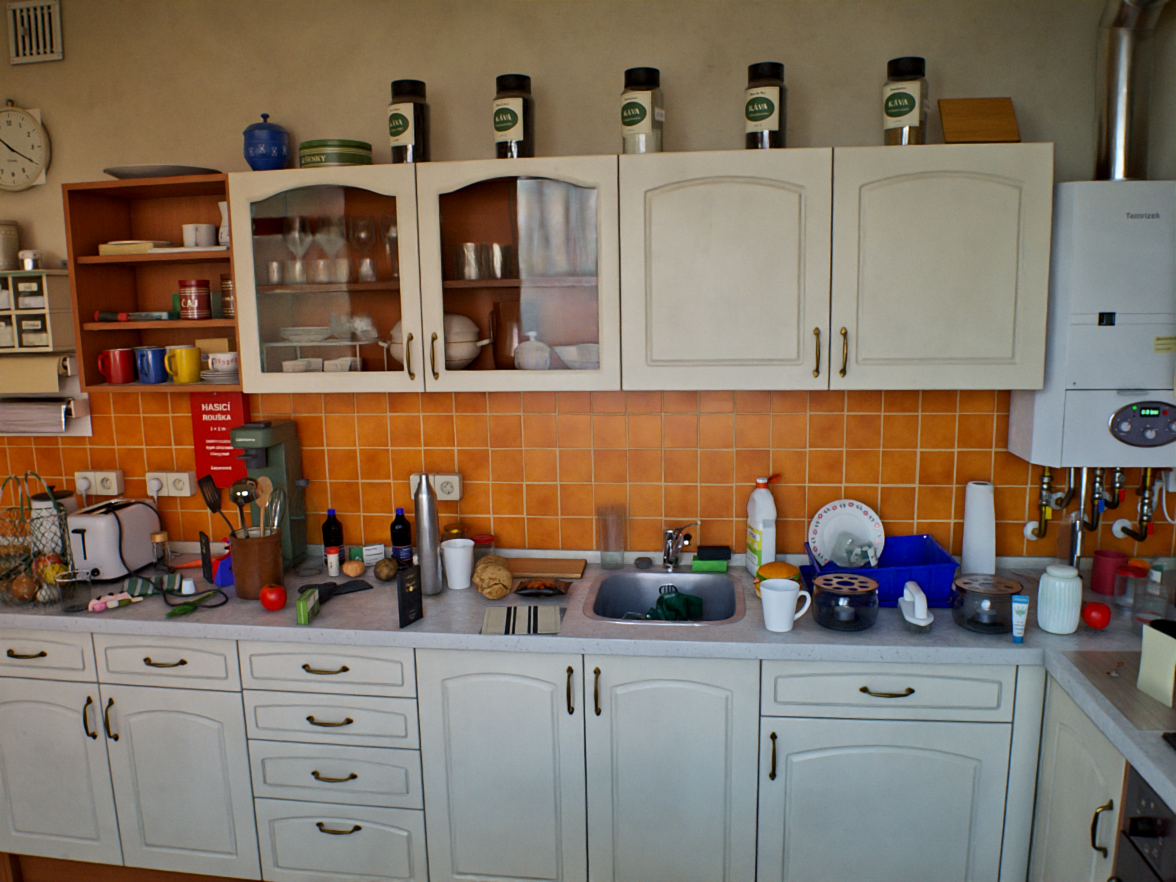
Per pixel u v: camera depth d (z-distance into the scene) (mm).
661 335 2150
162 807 2237
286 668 2124
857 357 2102
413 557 2457
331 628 2074
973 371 2068
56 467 2761
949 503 2420
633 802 2061
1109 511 2366
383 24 2418
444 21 2396
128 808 2252
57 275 2542
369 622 2111
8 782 2293
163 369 2428
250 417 2642
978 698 1916
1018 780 1933
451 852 2148
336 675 2109
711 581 2424
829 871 2026
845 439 2430
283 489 2307
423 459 2596
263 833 2208
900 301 2065
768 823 2026
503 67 2395
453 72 2415
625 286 2142
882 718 1952
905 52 2257
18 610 2211
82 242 2375
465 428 2564
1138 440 2086
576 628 2052
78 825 2283
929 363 2081
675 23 2320
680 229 2104
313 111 2482
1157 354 2051
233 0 2461
